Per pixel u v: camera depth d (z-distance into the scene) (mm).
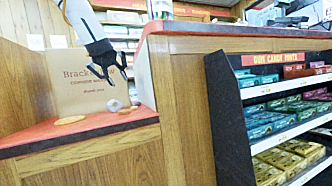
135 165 423
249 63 585
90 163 374
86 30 363
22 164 315
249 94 388
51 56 513
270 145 403
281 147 573
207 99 520
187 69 480
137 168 425
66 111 538
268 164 478
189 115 491
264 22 2515
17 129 417
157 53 429
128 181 416
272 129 441
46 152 331
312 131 711
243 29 544
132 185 421
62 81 531
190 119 494
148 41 418
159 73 435
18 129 420
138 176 428
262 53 615
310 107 549
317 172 483
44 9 1820
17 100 435
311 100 664
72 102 548
